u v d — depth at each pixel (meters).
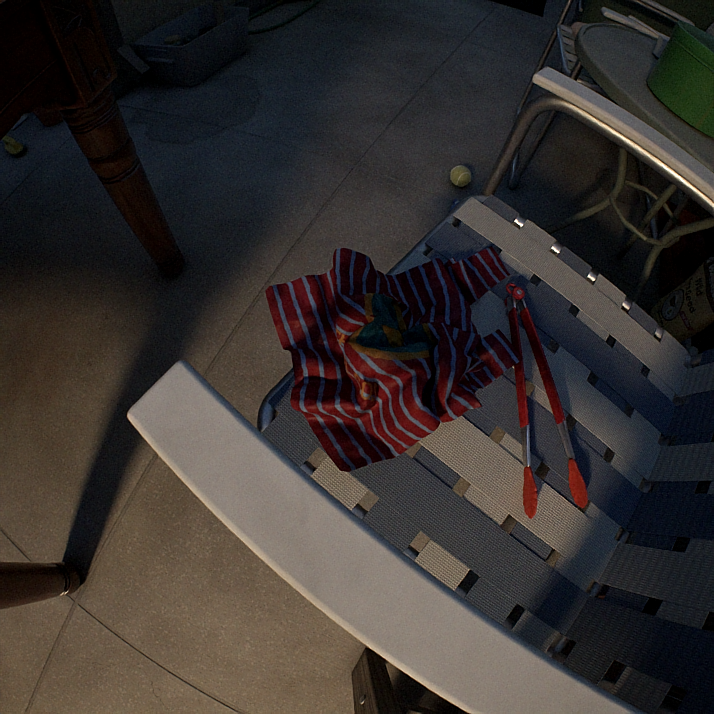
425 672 0.152
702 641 0.205
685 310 0.804
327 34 1.602
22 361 0.845
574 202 1.167
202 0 1.407
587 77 0.800
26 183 1.127
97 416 0.805
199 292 0.951
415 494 0.387
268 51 1.506
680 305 0.823
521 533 0.379
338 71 1.429
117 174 0.628
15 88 0.338
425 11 1.825
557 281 0.508
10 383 0.818
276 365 0.881
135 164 0.650
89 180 1.123
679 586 0.267
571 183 1.208
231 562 0.702
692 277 0.817
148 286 0.953
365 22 1.692
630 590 0.313
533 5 2.118
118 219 1.048
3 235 1.021
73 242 1.009
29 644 0.565
